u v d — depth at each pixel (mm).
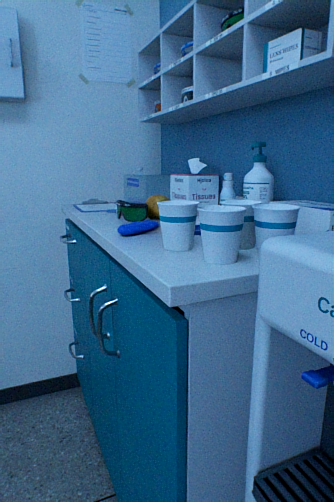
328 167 787
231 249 548
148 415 639
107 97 1506
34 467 1258
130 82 1528
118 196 1618
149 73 1363
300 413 488
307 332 357
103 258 853
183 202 681
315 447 520
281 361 450
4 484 1189
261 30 748
